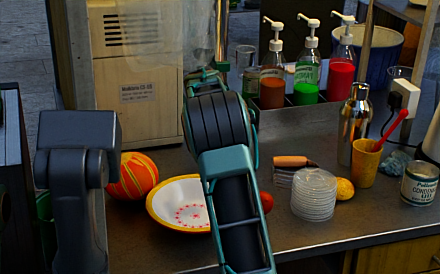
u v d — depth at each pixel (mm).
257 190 823
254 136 863
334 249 1254
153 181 1322
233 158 820
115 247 1210
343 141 1490
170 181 1350
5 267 1546
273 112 1681
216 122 814
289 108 1692
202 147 819
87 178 636
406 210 1358
